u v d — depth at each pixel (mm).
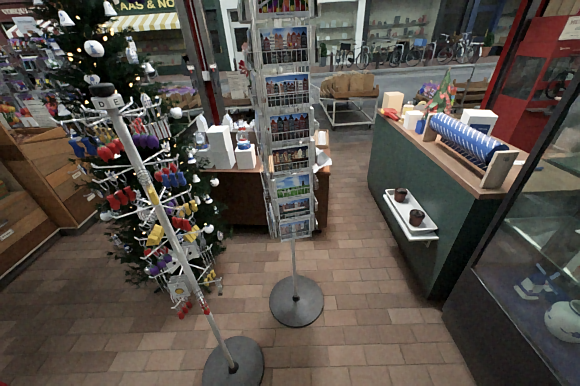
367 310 1523
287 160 898
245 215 2050
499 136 2589
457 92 5363
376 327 1435
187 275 807
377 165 2317
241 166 1812
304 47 704
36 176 1906
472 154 1119
